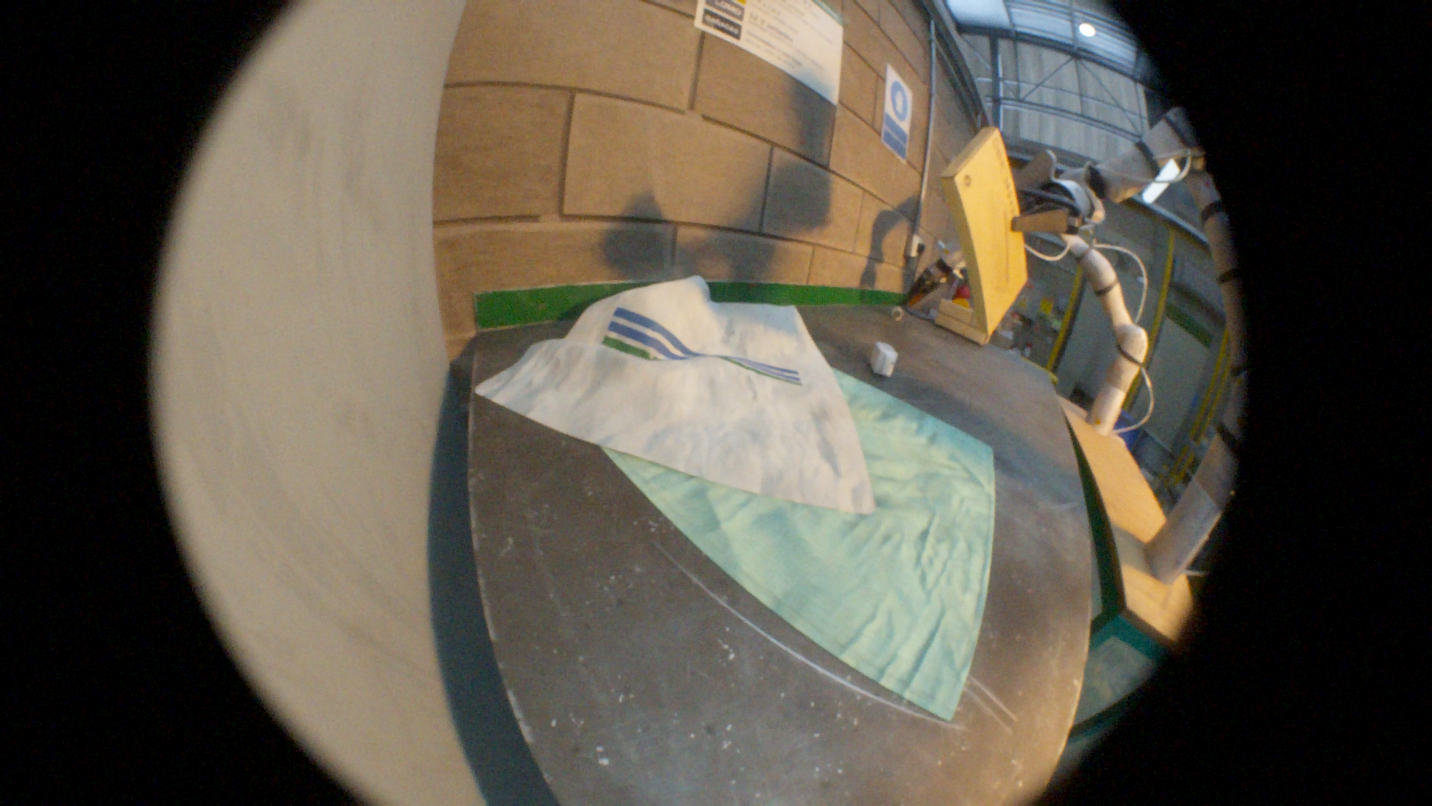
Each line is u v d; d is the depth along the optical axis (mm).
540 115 313
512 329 417
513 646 92
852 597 134
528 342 383
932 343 680
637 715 77
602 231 447
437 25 116
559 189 387
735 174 522
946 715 58
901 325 800
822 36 439
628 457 224
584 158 378
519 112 295
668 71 367
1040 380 591
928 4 507
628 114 376
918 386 414
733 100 444
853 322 715
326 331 84
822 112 552
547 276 432
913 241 985
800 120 534
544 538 151
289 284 52
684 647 110
